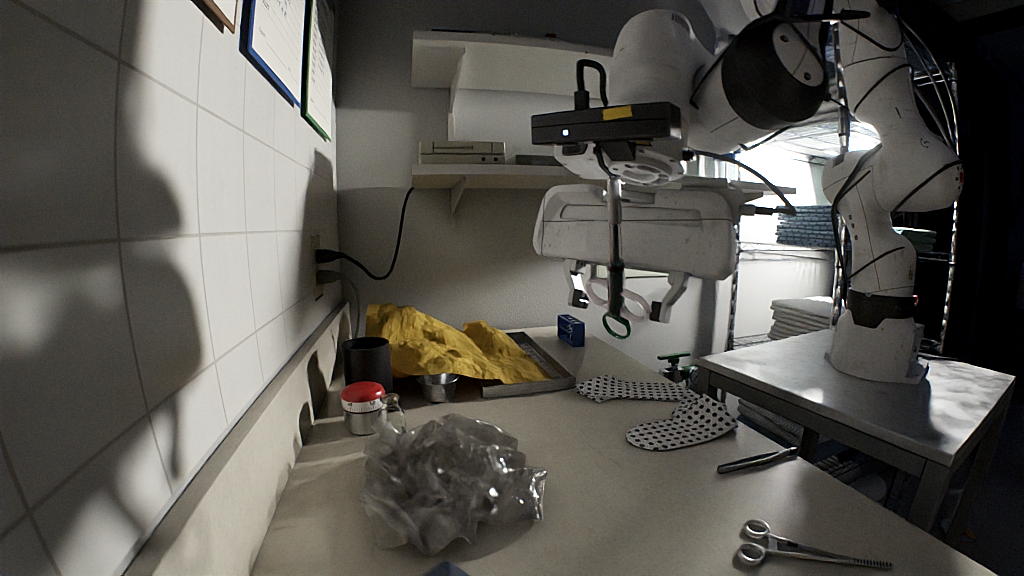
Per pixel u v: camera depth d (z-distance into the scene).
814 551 0.282
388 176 0.998
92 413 0.155
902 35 0.435
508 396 0.675
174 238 0.251
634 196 0.363
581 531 0.353
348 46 0.914
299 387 0.514
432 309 1.081
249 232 0.402
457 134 1.021
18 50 0.098
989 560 0.913
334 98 0.915
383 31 0.927
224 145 0.331
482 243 1.084
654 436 0.518
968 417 0.387
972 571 0.209
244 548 0.276
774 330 1.161
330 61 0.761
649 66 0.352
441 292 1.079
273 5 0.391
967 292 1.602
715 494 0.390
